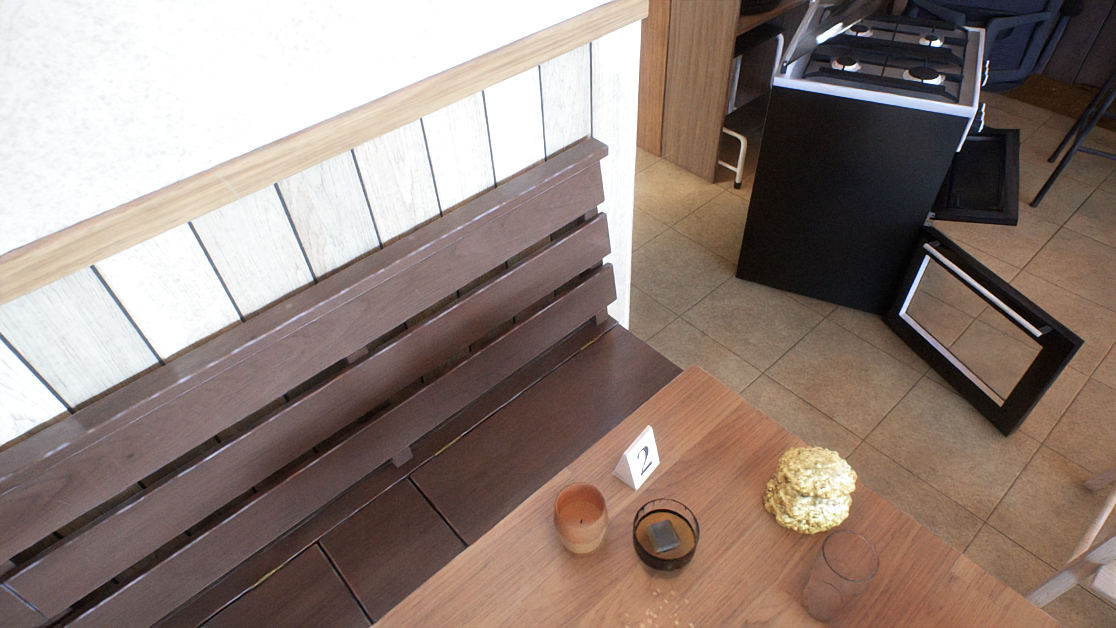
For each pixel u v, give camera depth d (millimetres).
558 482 987
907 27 1993
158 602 1087
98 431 890
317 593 1192
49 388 881
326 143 946
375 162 1039
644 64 2680
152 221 840
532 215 1289
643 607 857
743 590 866
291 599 1186
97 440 895
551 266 1381
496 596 875
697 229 2543
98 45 724
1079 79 2862
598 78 1281
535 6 1091
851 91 1743
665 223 2577
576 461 1011
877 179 1873
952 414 1913
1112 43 2717
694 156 2739
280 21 837
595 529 858
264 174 908
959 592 852
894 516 927
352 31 906
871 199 1920
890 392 1976
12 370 837
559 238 1380
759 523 929
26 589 940
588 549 886
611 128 1384
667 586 874
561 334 1489
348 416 1190
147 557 1139
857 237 2021
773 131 1912
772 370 2053
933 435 1867
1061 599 1547
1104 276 2270
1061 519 1681
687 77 2554
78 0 693
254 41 829
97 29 716
